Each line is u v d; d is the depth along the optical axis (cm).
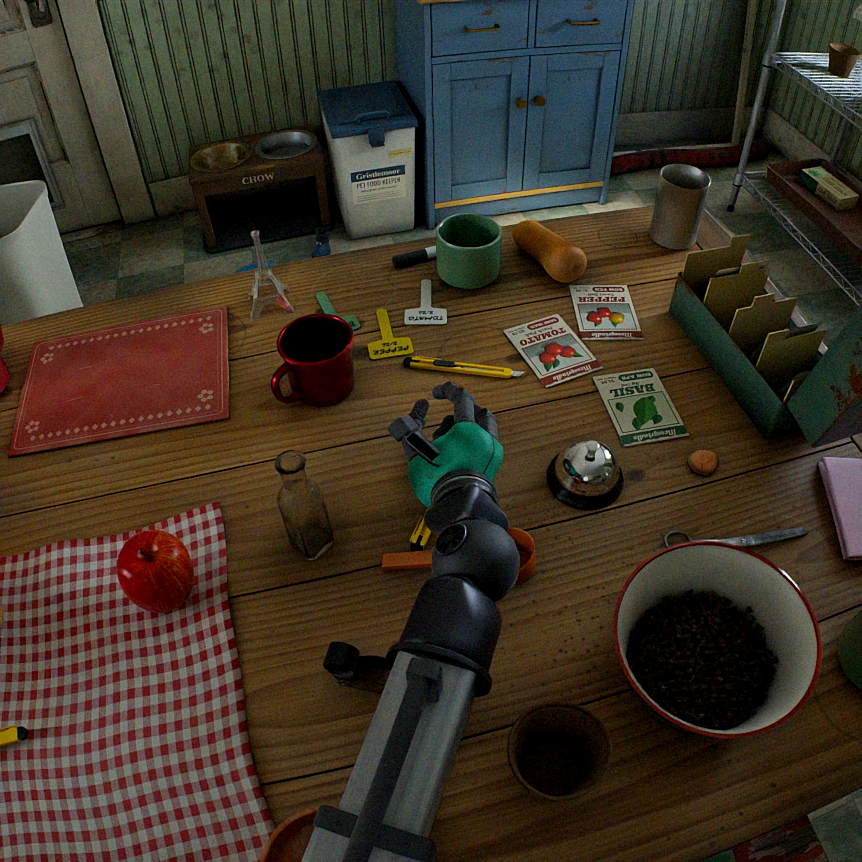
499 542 58.2
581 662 66.0
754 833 54.4
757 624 64.8
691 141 273.1
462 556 57.3
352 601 70.6
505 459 81.9
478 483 65.4
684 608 66.4
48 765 58.2
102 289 224.1
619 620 60.7
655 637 65.4
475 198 235.2
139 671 64.9
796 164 233.7
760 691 61.5
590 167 236.9
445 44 192.0
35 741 59.7
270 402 88.0
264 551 74.3
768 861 77.0
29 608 69.2
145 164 235.0
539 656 66.5
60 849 53.2
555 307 98.8
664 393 87.9
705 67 260.6
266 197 255.6
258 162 220.3
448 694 50.1
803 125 262.2
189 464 81.9
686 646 64.5
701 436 83.6
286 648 67.2
